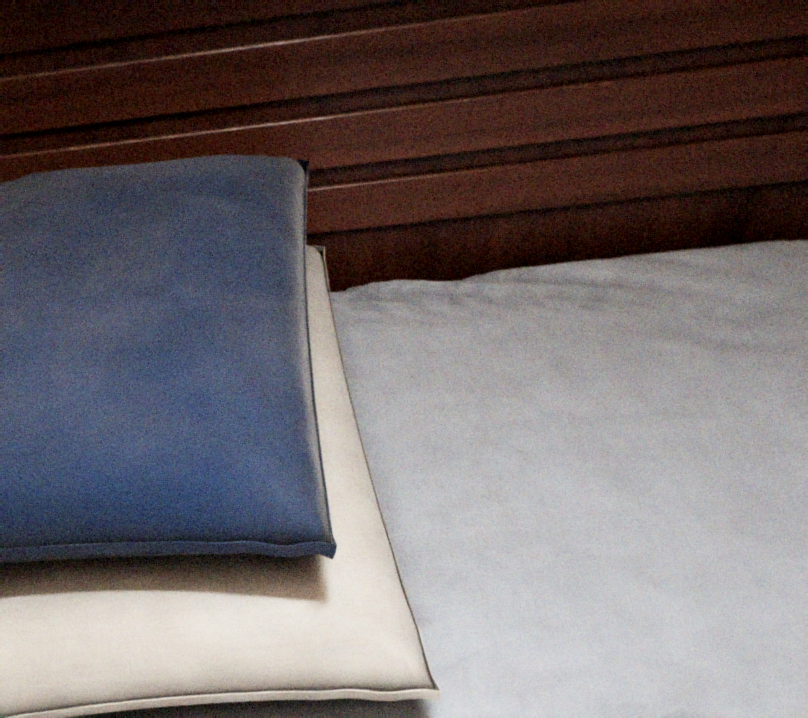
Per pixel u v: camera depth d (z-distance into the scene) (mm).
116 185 687
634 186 892
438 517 687
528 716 558
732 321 823
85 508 477
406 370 827
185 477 469
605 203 915
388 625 525
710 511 656
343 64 799
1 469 482
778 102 825
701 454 699
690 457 699
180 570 541
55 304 567
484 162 880
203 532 474
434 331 866
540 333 841
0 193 743
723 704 548
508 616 612
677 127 846
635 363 791
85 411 491
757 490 666
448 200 905
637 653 579
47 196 687
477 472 716
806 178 885
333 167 878
